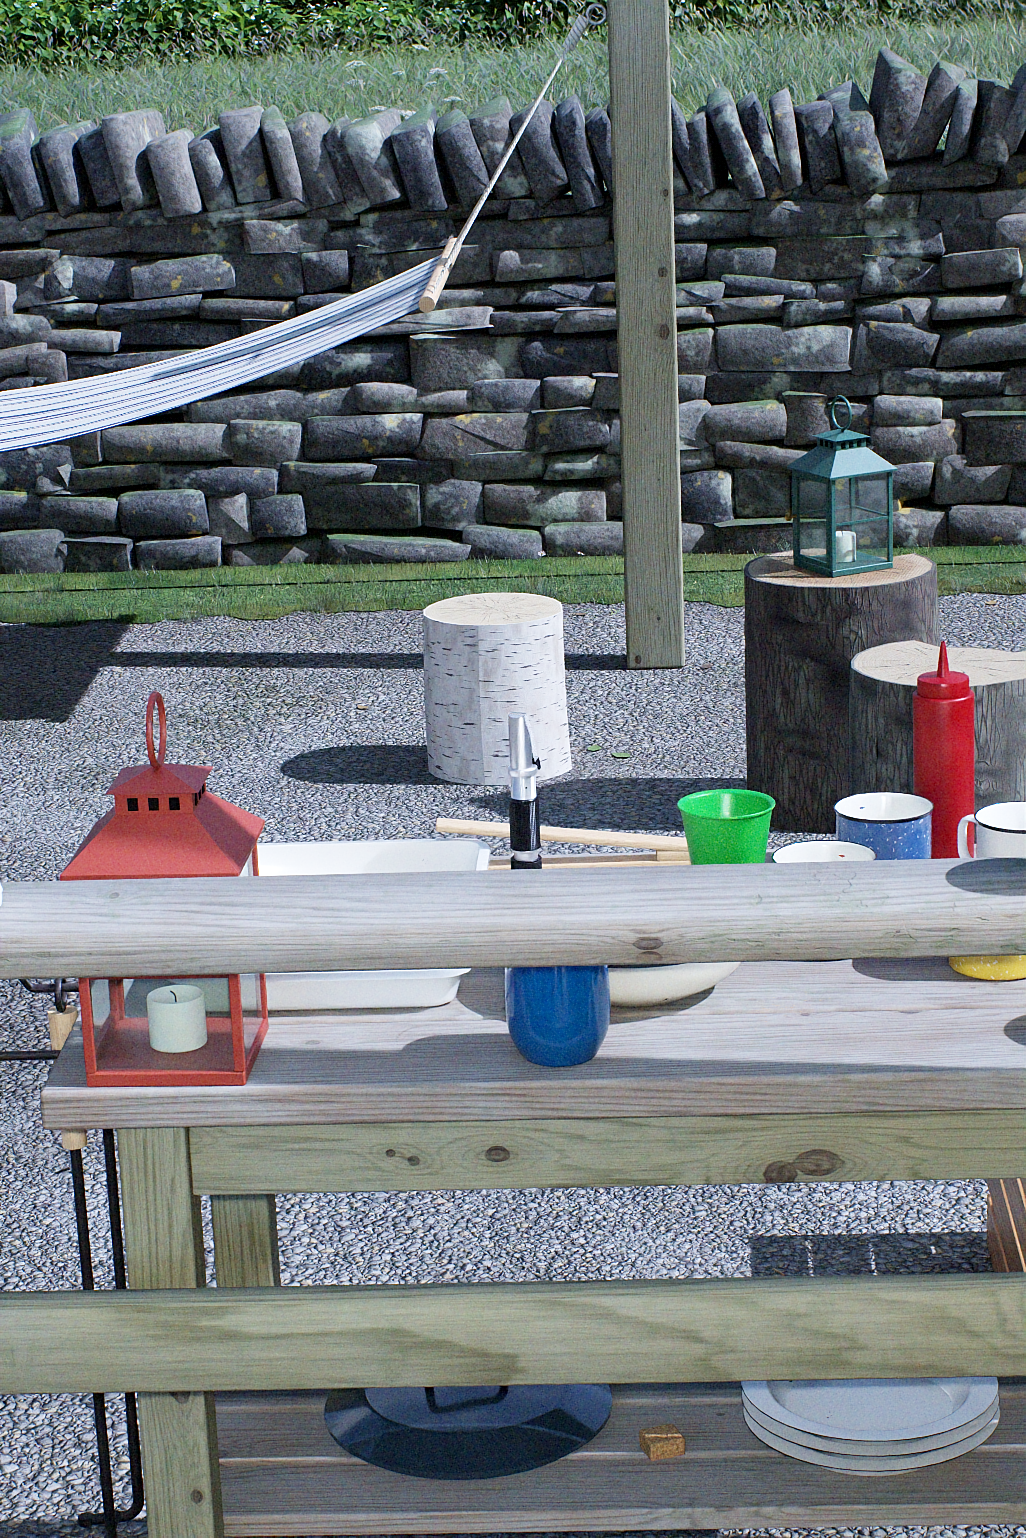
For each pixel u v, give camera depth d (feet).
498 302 25.200
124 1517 10.109
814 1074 8.073
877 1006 8.523
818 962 8.870
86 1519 10.109
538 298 25.157
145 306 25.280
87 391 22.136
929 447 25.144
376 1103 8.125
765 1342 7.443
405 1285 7.515
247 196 25.159
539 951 7.039
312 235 25.162
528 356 25.257
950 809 9.534
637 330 21.251
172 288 25.239
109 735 20.783
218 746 20.425
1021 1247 11.513
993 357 25.007
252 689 21.786
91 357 25.352
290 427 25.329
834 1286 7.422
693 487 25.287
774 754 18.176
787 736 18.097
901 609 17.881
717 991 8.678
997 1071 8.048
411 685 21.725
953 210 24.924
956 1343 7.426
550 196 24.932
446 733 19.371
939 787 9.517
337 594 24.498
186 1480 8.582
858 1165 8.297
